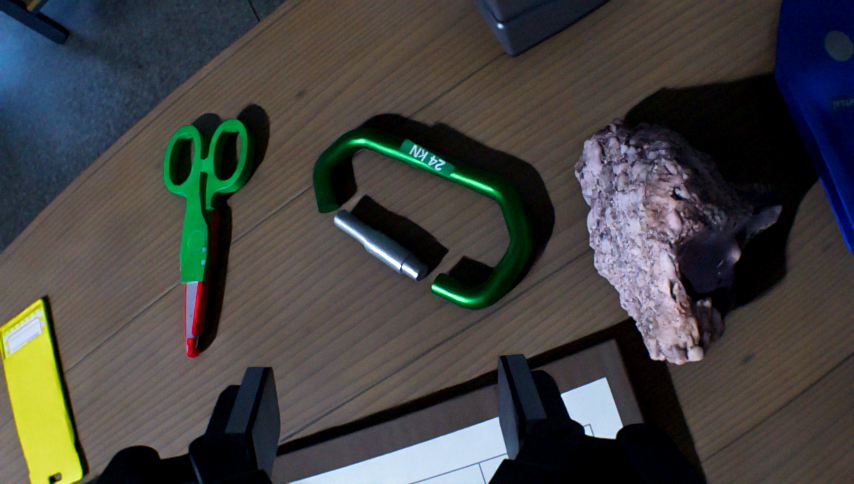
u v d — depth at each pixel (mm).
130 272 416
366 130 369
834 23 285
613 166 300
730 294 279
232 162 406
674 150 282
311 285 371
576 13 345
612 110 338
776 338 290
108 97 1699
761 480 278
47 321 431
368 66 389
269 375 197
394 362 347
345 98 389
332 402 353
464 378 334
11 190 1777
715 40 327
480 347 335
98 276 425
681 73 330
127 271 417
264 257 385
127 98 1671
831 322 282
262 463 177
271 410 196
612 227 295
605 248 300
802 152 302
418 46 381
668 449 152
